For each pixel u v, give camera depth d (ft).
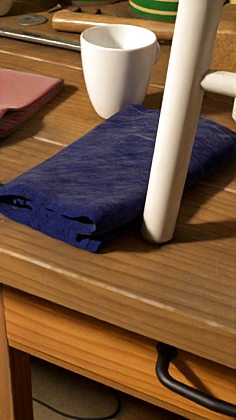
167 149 2.039
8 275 2.196
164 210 2.126
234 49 3.147
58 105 2.960
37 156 2.617
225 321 1.915
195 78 1.938
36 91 2.945
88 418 5.490
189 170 2.390
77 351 2.545
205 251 2.165
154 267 2.099
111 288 2.025
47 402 5.640
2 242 2.190
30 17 3.790
